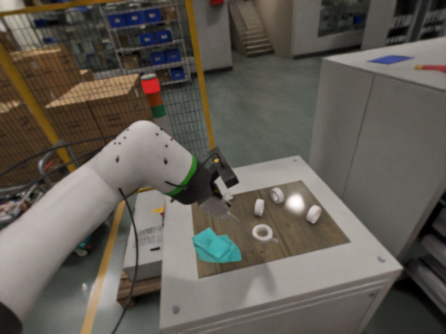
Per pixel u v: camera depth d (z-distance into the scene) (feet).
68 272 6.240
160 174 1.324
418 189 3.585
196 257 2.245
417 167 3.527
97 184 1.298
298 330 2.321
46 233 0.989
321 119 5.902
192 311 1.846
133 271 5.069
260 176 3.208
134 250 5.303
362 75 4.245
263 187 3.005
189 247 2.364
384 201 4.334
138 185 1.401
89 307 5.371
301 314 2.099
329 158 5.899
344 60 4.879
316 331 2.435
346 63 4.646
